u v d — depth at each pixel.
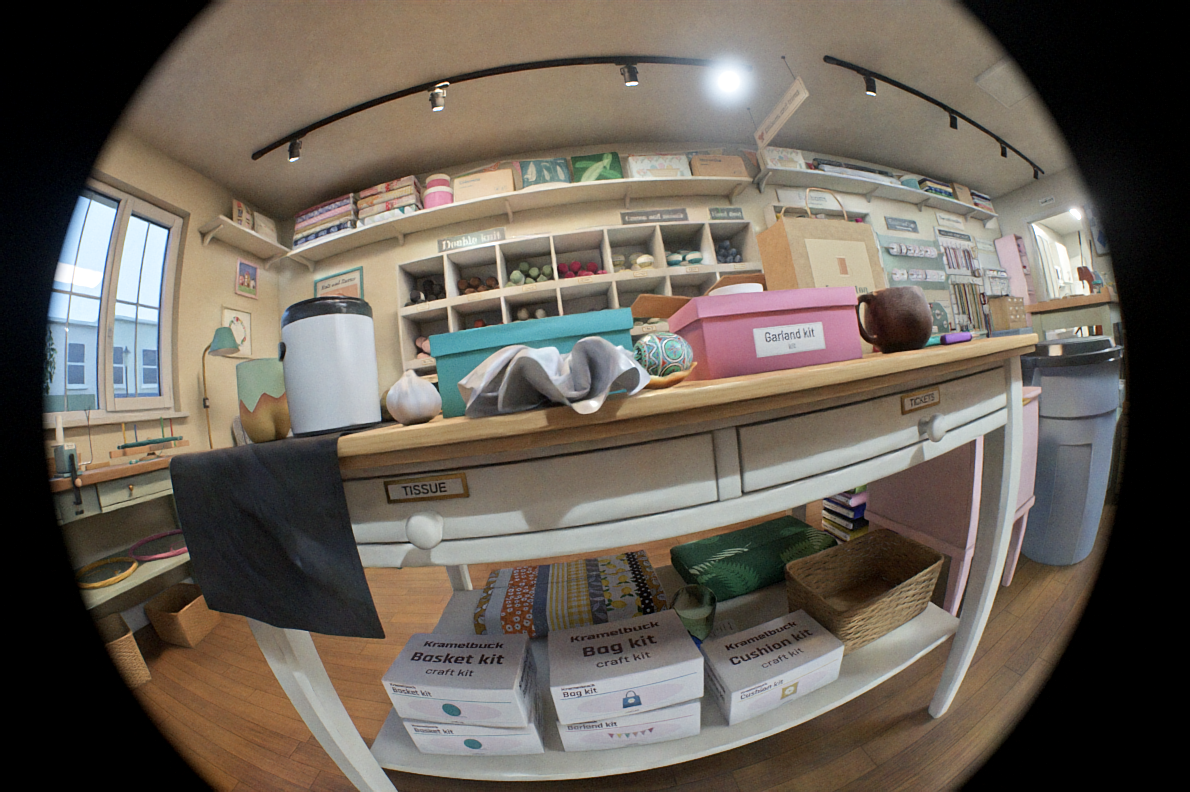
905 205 2.725
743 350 0.406
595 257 2.601
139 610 0.736
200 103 0.887
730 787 0.467
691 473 0.339
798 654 0.495
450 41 1.322
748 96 1.993
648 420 0.307
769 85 1.843
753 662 0.512
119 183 0.715
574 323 0.414
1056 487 0.564
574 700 0.445
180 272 1.406
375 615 0.287
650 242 2.474
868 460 0.351
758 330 0.405
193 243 1.477
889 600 0.513
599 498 0.336
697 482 0.339
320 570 0.283
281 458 0.282
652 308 0.973
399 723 0.507
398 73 1.442
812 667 0.467
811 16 1.135
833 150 2.595
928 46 0.992
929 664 0.560
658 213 2.283
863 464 0.348
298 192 2.193
